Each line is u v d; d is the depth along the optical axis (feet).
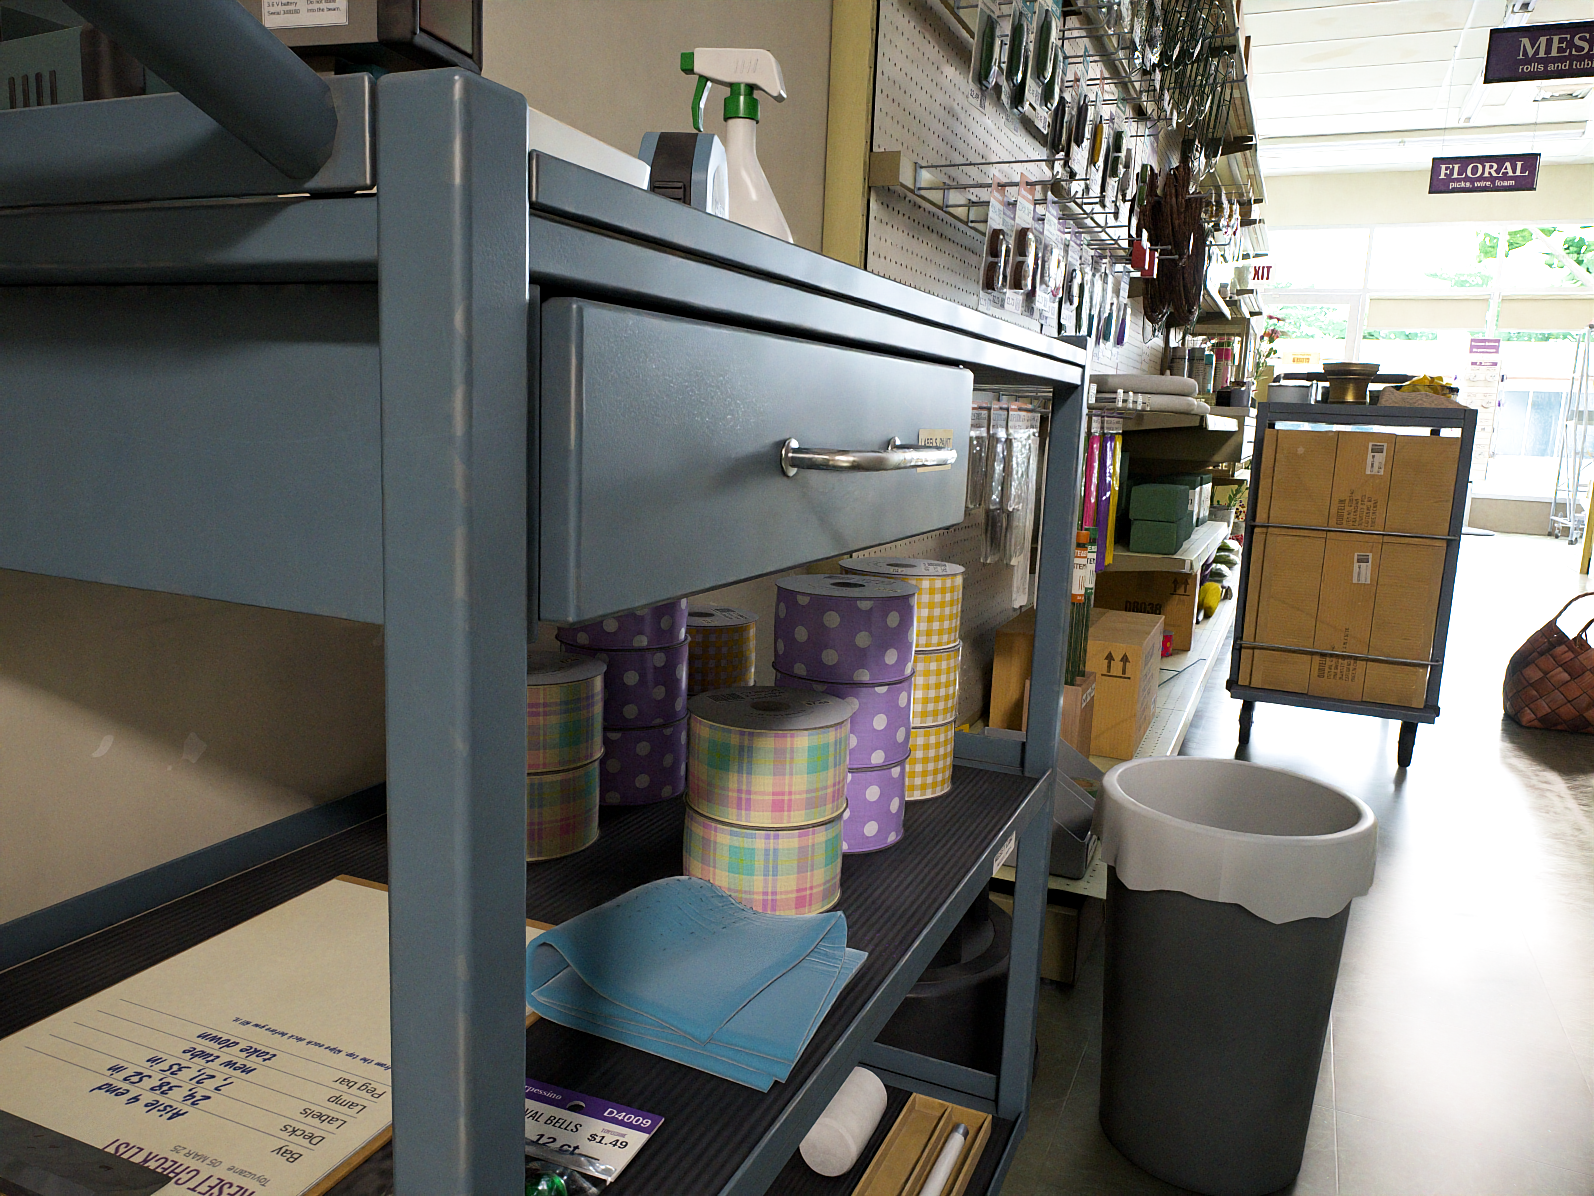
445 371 0.894
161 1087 1.742
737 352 1.276
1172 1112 4.080
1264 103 27.504
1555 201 32.473
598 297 1.110
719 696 2.580
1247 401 13.491
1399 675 9.042
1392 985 5.701
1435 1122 4.576
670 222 1.143
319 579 1.116
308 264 0.954
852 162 5.376
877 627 2.736
